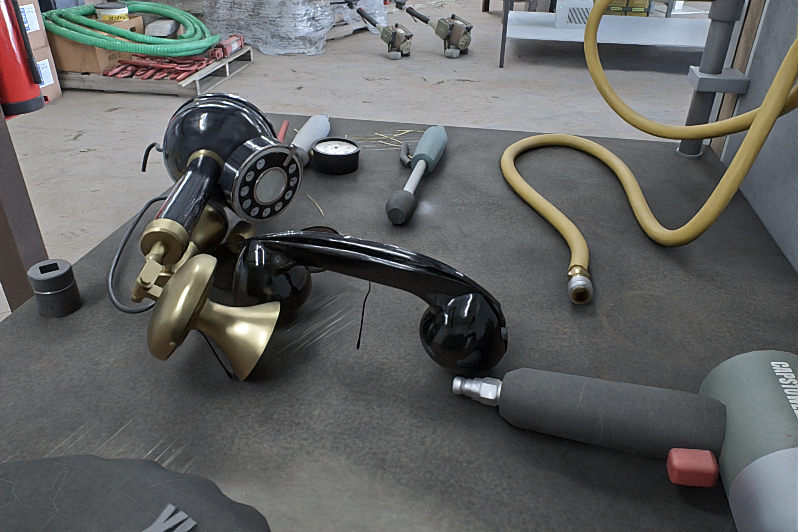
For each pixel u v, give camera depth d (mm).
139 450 383
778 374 344
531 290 542
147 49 3916
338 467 373
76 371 445
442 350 423
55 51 4067
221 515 247
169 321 384
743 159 533
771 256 598
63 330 486
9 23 1612
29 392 426
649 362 460
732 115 799
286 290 475
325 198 700
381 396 426
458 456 382
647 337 486
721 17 730
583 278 518
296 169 589
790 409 322
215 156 567
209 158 562
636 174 770
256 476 367
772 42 694
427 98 4099
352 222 650
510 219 660
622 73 4733
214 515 246
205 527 241
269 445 387
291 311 486
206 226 557
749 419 330
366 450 385
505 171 743
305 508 348
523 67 4861
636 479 368
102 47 3844
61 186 2825
